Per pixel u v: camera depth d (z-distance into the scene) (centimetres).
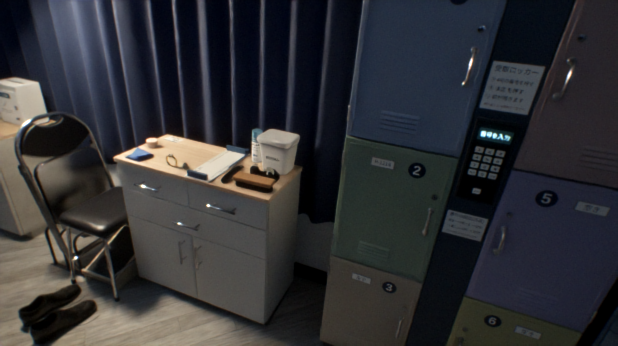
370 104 121.1
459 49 104.9
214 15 171.7
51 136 202.3
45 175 198.9
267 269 173.7
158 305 203.4
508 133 108.1
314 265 224.0
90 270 211.4
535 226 117.8
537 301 128.1
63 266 224.7
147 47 197.0
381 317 158.2
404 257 141.0
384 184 131.3
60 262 228.0
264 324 196.6
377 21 109.9
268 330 193.8
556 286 123.5
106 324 190.2
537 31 96.8
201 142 208.9
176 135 213.4
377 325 161.0
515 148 110.4
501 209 119.4
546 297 126.1
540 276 124.1
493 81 105.1
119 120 218.9
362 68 117.3
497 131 109.0
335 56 157.2
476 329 142.5
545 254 120.4
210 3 168.6
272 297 190.6
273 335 191.3
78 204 217.6
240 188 159.1
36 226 245.6
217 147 197.0
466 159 115.9
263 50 167.1
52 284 211.8
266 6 158.5
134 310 199.3
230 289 187.1
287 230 187.6
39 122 233.9
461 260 132.7
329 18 150.6
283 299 213.8
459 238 129.4
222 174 169.5
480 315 139.2
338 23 151.2
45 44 217.0
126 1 184.6
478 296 135.8
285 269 200.2
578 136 103.1
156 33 185.3
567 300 124.2
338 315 167.5
